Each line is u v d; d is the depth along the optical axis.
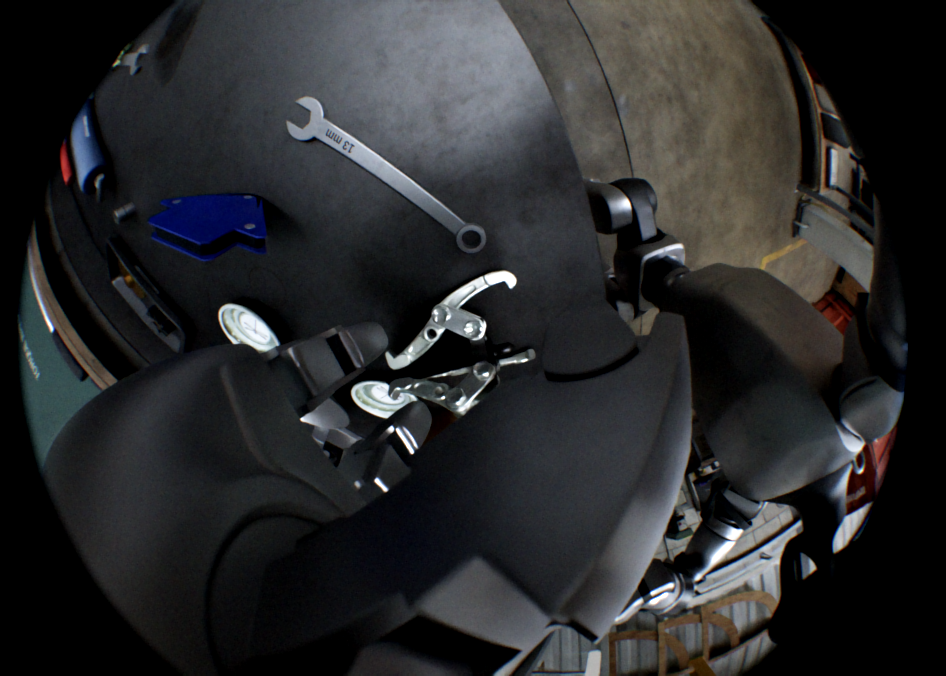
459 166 0.125
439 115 0.102
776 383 0.084
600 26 0.312
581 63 0.450
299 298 0.198
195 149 0.083
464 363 0.188
